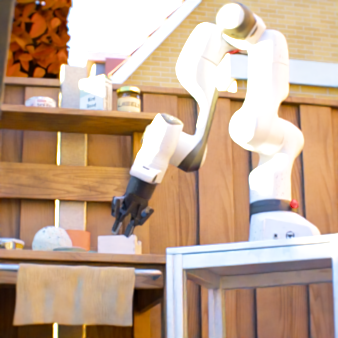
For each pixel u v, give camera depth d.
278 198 2.337
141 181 2.440
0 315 2.908
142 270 2.386
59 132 3.128
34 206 3.018
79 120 2.958
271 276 2.503
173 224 3.108
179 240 3.116
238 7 2.447
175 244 3.090
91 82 3.052
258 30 2.454
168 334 2.174
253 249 2.164
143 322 2.903
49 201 3.034
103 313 2.329
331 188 3.279
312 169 3.283
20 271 2.306
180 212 3.145
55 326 2.961
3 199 3.019
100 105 3.009
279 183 2.350
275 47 2.444
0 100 0.782
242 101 3.321
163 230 3.094
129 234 2.499
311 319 3.122
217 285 2.510
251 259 2.158
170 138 2.423
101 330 2.952
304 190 3.255
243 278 2.528
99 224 3.050
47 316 2.287
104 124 3.001
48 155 3.078
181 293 2.191
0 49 0.674
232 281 2.536
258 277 2.514
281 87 2.424
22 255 2.376
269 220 2.307
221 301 2.530
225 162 3.214
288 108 3.350
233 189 3.212
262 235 2.296
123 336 2.980
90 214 3.053
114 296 2.340
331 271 2.450
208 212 3.148
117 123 2.993
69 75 3.152
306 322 3.134
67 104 3.120
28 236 2.985
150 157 2.428
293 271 2.486
